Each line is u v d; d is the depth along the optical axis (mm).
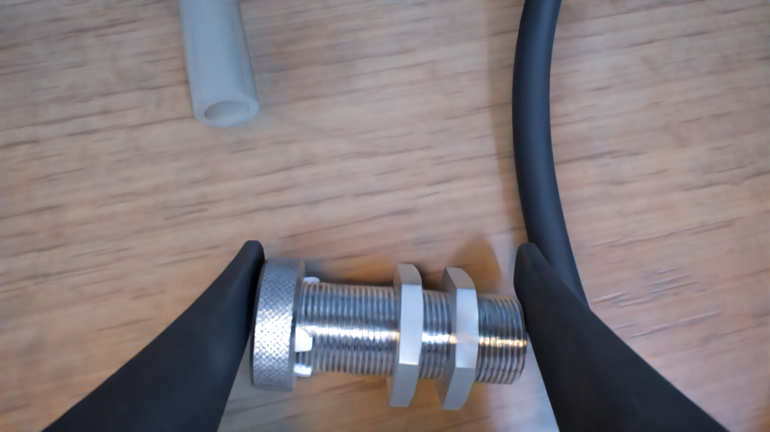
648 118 135
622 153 131
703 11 146
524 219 121
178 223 120
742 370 117
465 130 131
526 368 114
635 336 118
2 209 119
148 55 133
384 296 100
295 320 92
